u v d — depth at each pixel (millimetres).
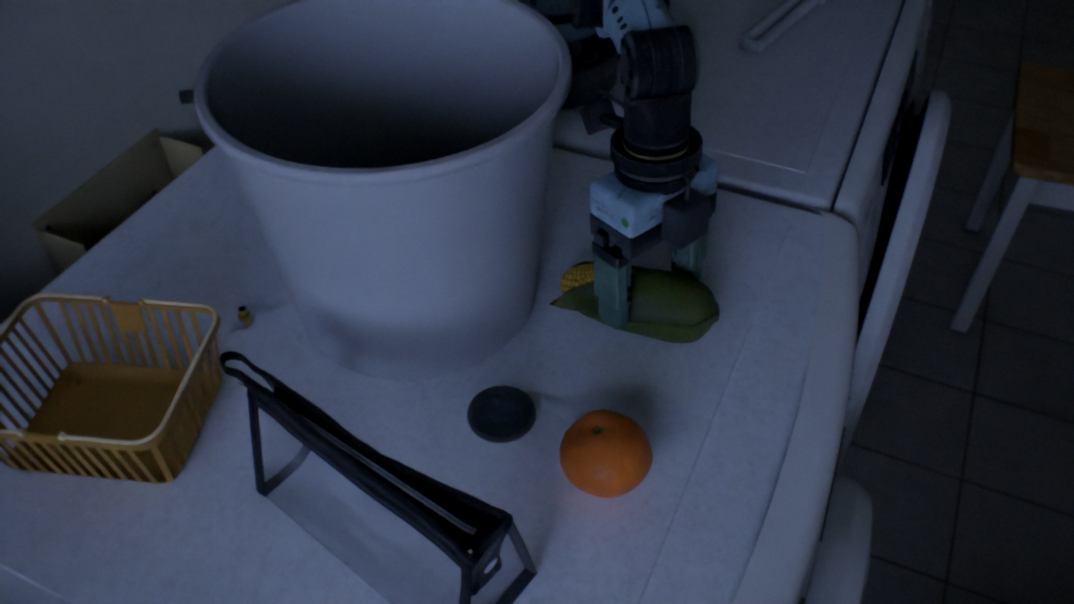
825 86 1094
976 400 1965
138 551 648
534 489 681
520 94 764
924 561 1692
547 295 831
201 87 641
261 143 744
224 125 672
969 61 2995
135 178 1095
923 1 1263
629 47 610
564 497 676
